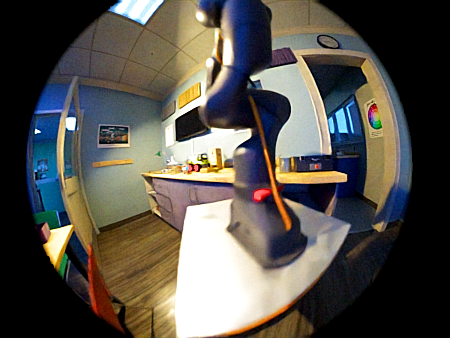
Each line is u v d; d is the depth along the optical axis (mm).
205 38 704
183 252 168
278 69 708
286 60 610
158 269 574
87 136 755
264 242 137
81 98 503
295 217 154
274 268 105
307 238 140
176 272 581
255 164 193
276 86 774
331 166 361
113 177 1170
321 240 122
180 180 910
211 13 72
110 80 800
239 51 114
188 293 77
